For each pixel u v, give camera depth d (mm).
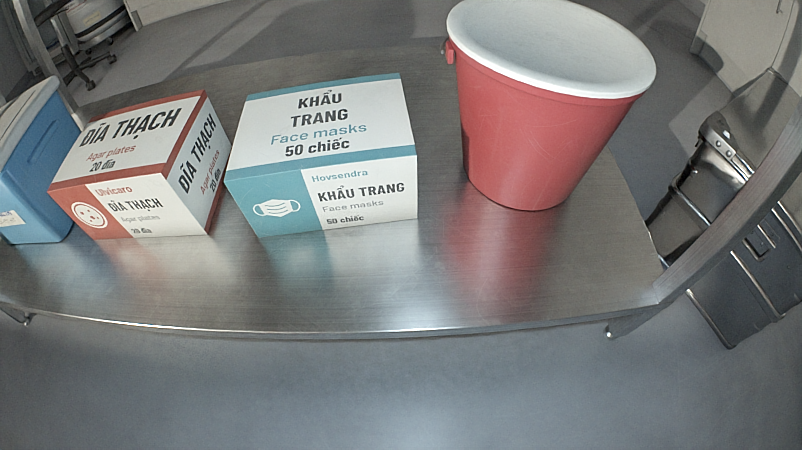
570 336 643
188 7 1783
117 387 597
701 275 392
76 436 513
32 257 562
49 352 626
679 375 566
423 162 643
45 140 495
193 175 532
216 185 610
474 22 432
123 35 1793
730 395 514
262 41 1387
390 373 627
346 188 495
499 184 538
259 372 632
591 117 375
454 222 567
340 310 492
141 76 1357
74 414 544
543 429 549
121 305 499
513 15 447
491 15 446
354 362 641
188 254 553
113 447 517
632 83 345
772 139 468
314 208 522
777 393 474
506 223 561
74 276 533
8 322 661
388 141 476
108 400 577
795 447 354
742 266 497
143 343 660
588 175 612
